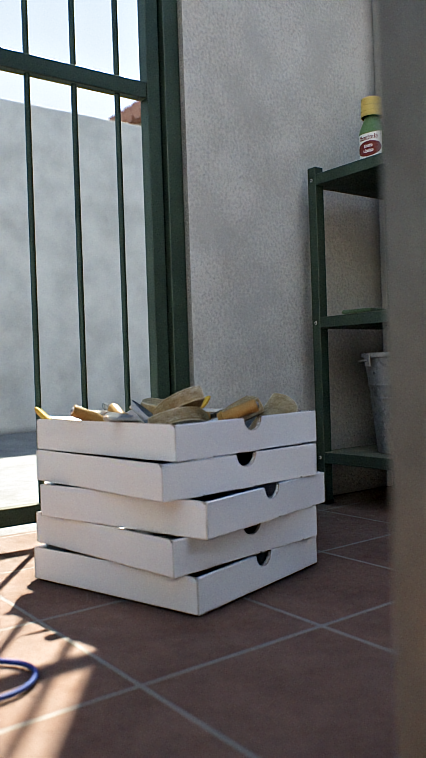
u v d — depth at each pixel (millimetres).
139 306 5386
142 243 5406
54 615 1125
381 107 405
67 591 1248
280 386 1963
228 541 1174
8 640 1024
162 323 1776
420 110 384
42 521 1349
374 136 1923
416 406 393
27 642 1014
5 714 799
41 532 1353
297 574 1305
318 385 1952
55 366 4984
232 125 1873
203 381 1811
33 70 1587
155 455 1132
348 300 2124
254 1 1921
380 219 2202
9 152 4802
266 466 1232
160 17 1777
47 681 882
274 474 1245
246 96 1901
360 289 2155
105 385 5212
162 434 1119
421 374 390
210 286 1826
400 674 408
